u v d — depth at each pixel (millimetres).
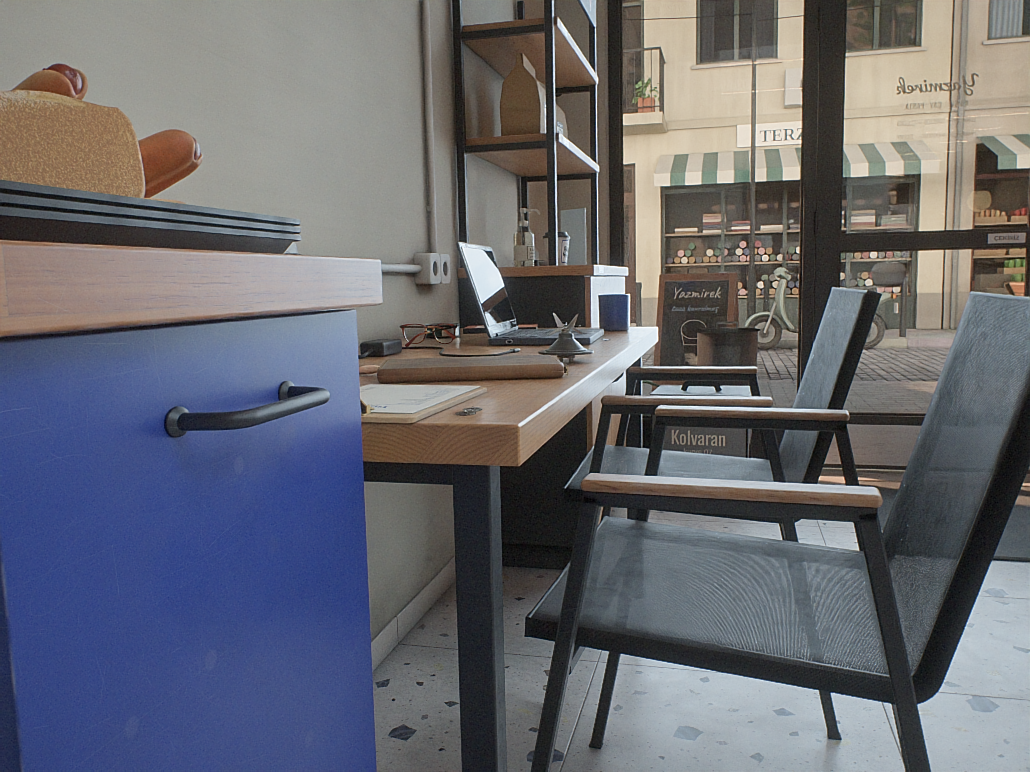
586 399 1158
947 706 1718
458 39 2441
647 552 1339
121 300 418
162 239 546
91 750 435
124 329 459
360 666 754
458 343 1853
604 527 1442
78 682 426
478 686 868
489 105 2849
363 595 759
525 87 2516
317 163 1665
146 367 474
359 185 1854
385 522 2010
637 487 939
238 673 566
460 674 872
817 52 3601
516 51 2659
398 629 2076
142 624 472
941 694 1767
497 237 2959
